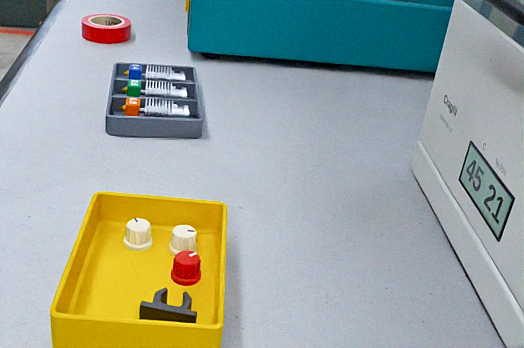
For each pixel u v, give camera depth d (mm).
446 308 400
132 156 518
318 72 753
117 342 322
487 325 390
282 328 365
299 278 408
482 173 410
